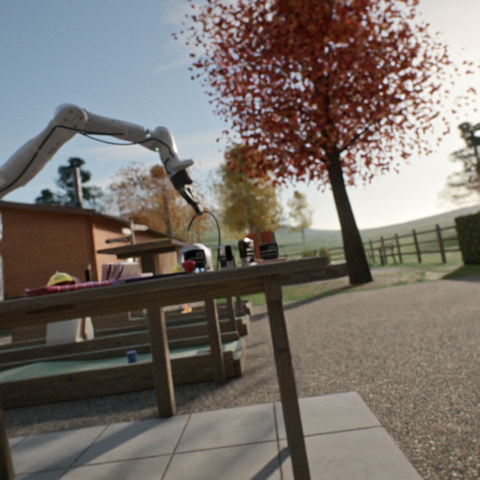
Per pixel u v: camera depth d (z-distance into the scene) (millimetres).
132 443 1841
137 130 1380
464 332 3036
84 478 1569
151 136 1411
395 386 2096
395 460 1378
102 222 11295
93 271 10184
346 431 1655
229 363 2703
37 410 2593
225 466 1505
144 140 1415
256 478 1390
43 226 10408
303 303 6455
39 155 1217
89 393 2715
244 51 7754
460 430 1525
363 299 5871
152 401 2435
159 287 1022
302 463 1020
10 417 2525
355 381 2267
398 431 1589
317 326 4190
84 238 10334
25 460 1824
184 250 1385
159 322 2163
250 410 2046
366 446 1504
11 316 1365
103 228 11302
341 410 1876
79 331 4628
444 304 4425
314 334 3787
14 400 2729
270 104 8178
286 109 8056
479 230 8781
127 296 1358
